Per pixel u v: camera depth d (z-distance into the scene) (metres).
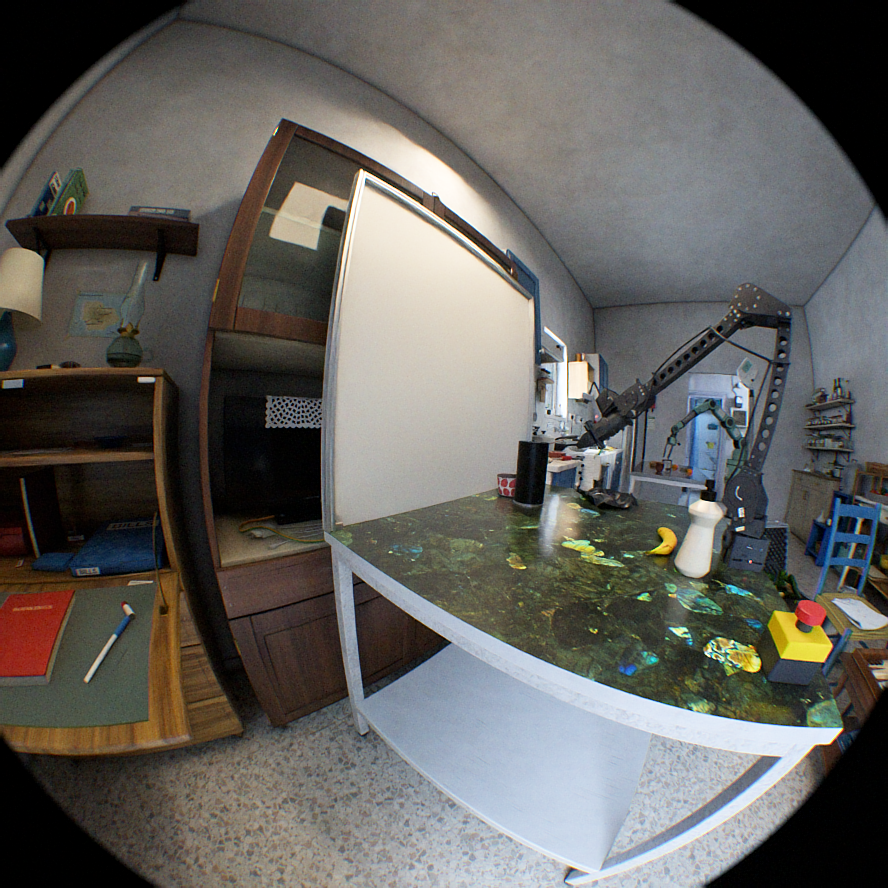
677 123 0.530
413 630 0.906
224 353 0.564
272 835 0.196
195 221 0.544
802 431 1.644
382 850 0.226
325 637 0.654
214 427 0.751
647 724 0.140
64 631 0.135
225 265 0.398
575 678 0.197
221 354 0.569
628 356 3.658
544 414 2.511
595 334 4.019
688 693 0.129
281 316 0.509
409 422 0.709
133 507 0.548
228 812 0.212
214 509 0.757
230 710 0.452
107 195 0.264
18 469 0.233
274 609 0.551
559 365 3.014
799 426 1.681
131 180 0.304
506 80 0.693
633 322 3.514
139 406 0.549
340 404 0.564
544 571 0.418
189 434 0.692
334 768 0.476
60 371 0.217
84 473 0.424
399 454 0.696
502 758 0.419
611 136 0.914
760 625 0.159
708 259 1.752
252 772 0.376
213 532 0.467
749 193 0.665
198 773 0.288
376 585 0.444
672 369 0.515
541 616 0.300
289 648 0.575
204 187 0.514
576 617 0.289
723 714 0.087
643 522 0.631
